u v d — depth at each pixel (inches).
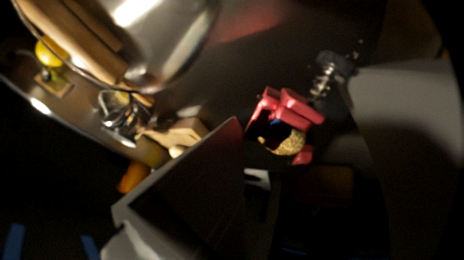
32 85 6.63
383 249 81.62
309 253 143.84
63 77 9.26
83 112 11.90
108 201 114.57
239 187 2.76
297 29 4.00
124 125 11.50
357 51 3.44
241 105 9.72
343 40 3.43
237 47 5.74
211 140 2.51
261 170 24.01
